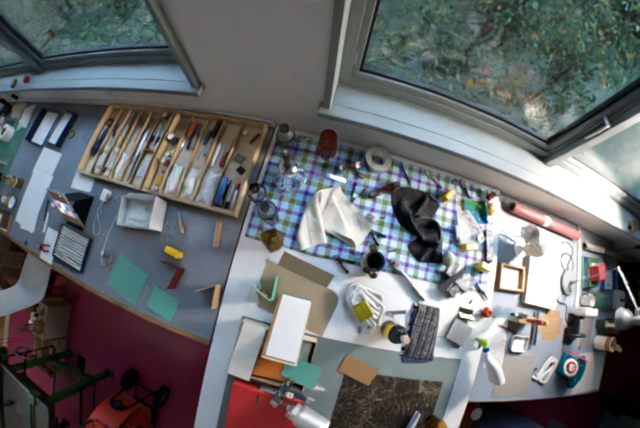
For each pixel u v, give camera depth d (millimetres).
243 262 1062
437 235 1064
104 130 1182
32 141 1197
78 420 1488
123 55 964
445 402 927
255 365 908
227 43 722
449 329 1007
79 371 1443
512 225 1151
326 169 1160
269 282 1043
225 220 1101
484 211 1101
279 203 1120
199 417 894
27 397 856
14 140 1205
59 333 1596
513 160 916
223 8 577
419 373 963
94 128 1213
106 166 1131
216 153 1162
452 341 971
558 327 1019
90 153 1164
